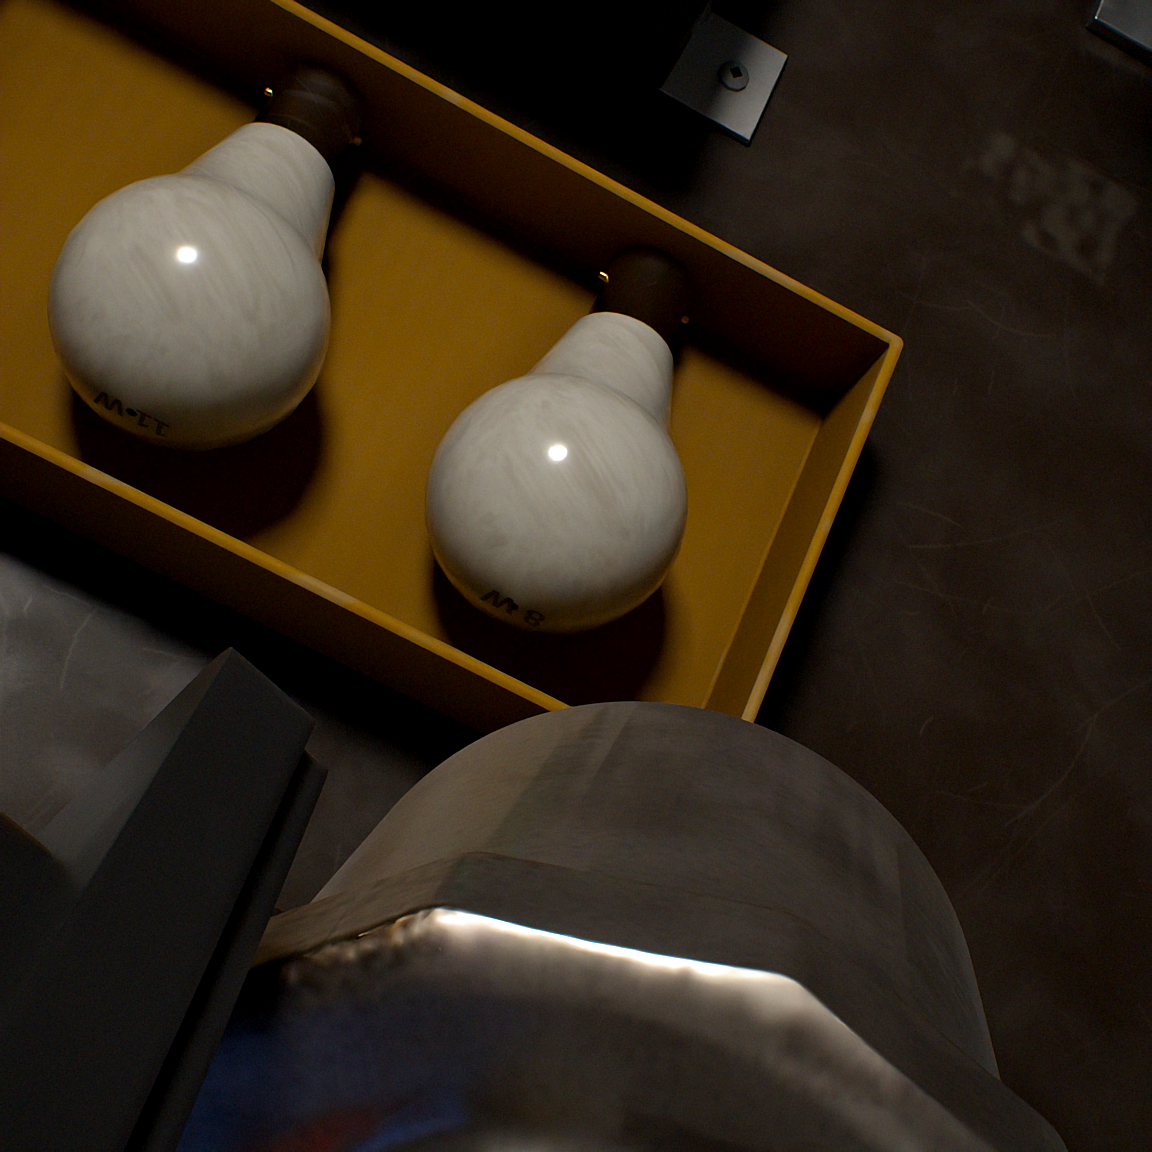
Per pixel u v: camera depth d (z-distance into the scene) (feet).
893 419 1.625
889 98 1.717
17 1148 0.172
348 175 1.526
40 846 0.257
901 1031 0.265
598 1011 0.253
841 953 0.275
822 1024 0.252
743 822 0.355
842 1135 0.252
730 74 1.657
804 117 1.685
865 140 1.697
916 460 1.620
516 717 1.370
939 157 1.715
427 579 1.449
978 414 1.651
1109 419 1.689
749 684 1.391
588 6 1.508
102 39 1.497
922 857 0.427
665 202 1.620
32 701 1.353
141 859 0.219
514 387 1.349
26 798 1.334
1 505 1.386
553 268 1.556
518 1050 0.256
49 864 0.253
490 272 1.539
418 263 1.522
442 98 1.439
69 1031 0.188
